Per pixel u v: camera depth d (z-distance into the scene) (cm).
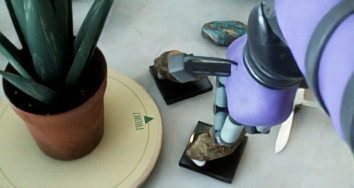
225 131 48.5
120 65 77.4
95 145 63.4
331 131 70.0
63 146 59.2
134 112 68.0
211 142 61.4
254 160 66.6
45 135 56.9
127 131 65.9
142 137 65.4
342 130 20.6
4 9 86.1
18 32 50.7
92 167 62.1
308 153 67.5
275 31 32.8
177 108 72.1
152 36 81.8
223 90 52.7
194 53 79.4
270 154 67.3
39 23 43.8
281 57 35.8
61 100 56.2
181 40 81.3
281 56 35.7
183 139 68.6
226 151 62.8
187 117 71.1
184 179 64.5
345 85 20.0
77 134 58.0
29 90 49.0
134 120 67.1
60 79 54.0
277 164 66.3
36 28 44.3
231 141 49.5
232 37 79.0
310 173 65.4
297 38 26.9
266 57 35.9
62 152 60.5
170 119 70.8
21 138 64.6
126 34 82.0
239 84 43.0
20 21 47.4
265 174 65.2
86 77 58.6
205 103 72.9
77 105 56.0
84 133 58.8
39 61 49.6
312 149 67.9
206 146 61.5
